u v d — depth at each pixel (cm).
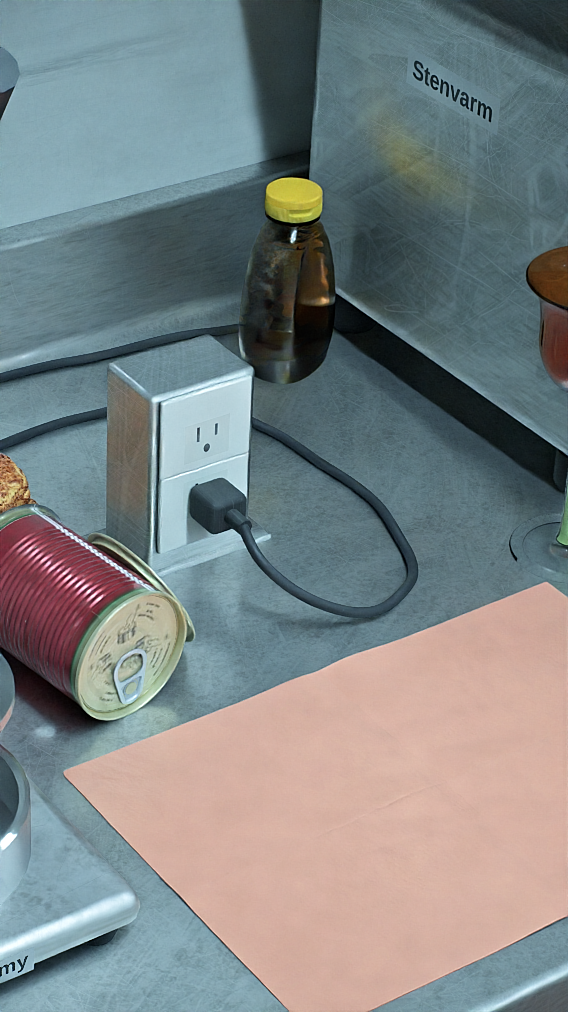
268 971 135.1
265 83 193.1
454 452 180.5
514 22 167.2
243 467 165.3
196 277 194.4
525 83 165.4
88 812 145.5
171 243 191.3
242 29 189.3
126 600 148.5
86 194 188.1
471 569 168.2
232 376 161.5
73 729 151.9
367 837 144.7
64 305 188.1
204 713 153.8
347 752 150.9
